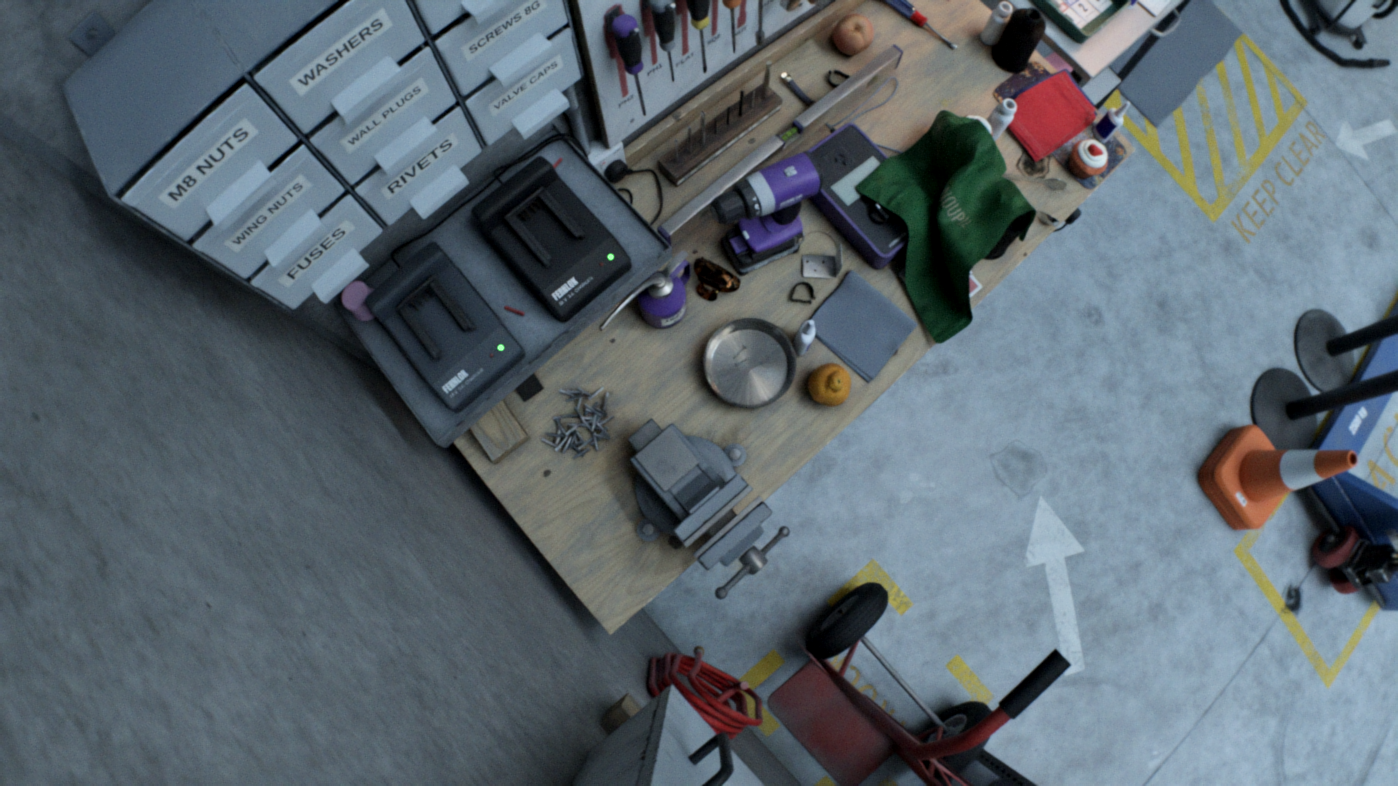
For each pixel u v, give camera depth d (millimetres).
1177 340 2178
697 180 1301
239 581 398
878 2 1379
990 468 2106
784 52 1335
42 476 283
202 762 262
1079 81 1374
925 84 1341
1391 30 2481
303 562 495
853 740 1962
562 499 1200
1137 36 1353
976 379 2155
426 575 718
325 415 791
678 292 1173
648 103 1134
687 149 1274
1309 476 1709
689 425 1221
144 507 354
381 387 1168
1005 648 2010
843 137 1254
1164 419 2130
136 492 355
